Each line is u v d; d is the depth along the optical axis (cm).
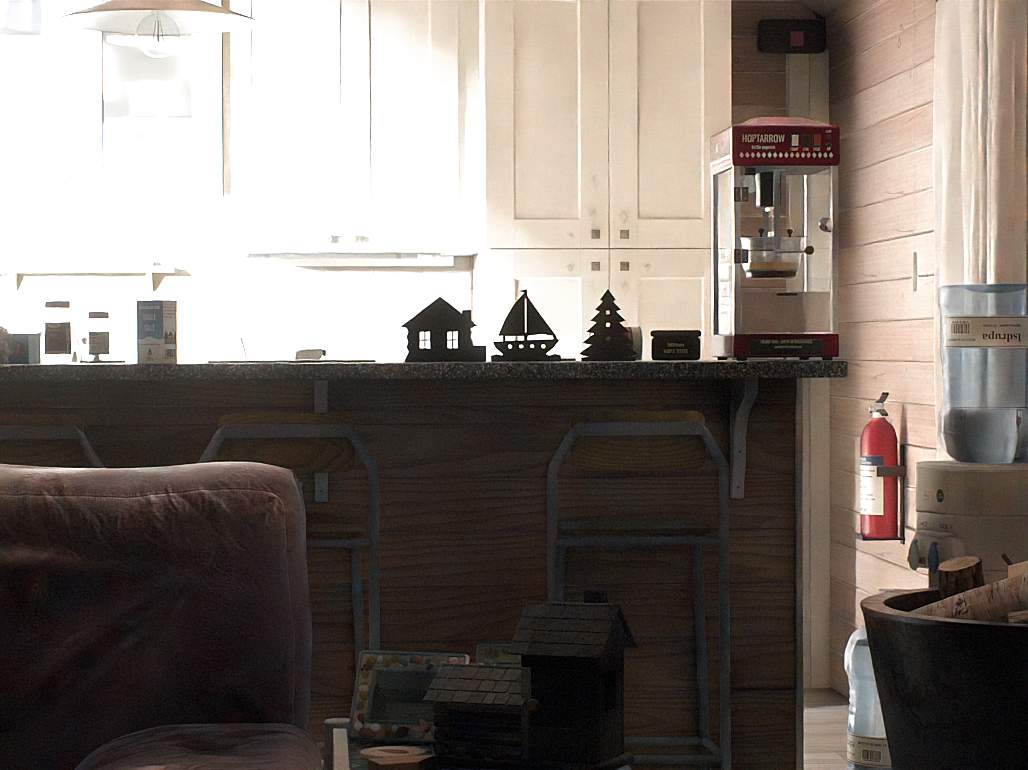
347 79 826.9
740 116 871.8
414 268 863.7
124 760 367.6
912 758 433.1
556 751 386.2
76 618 409.9
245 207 825.1
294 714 412.7
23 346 556.4
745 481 582.4
